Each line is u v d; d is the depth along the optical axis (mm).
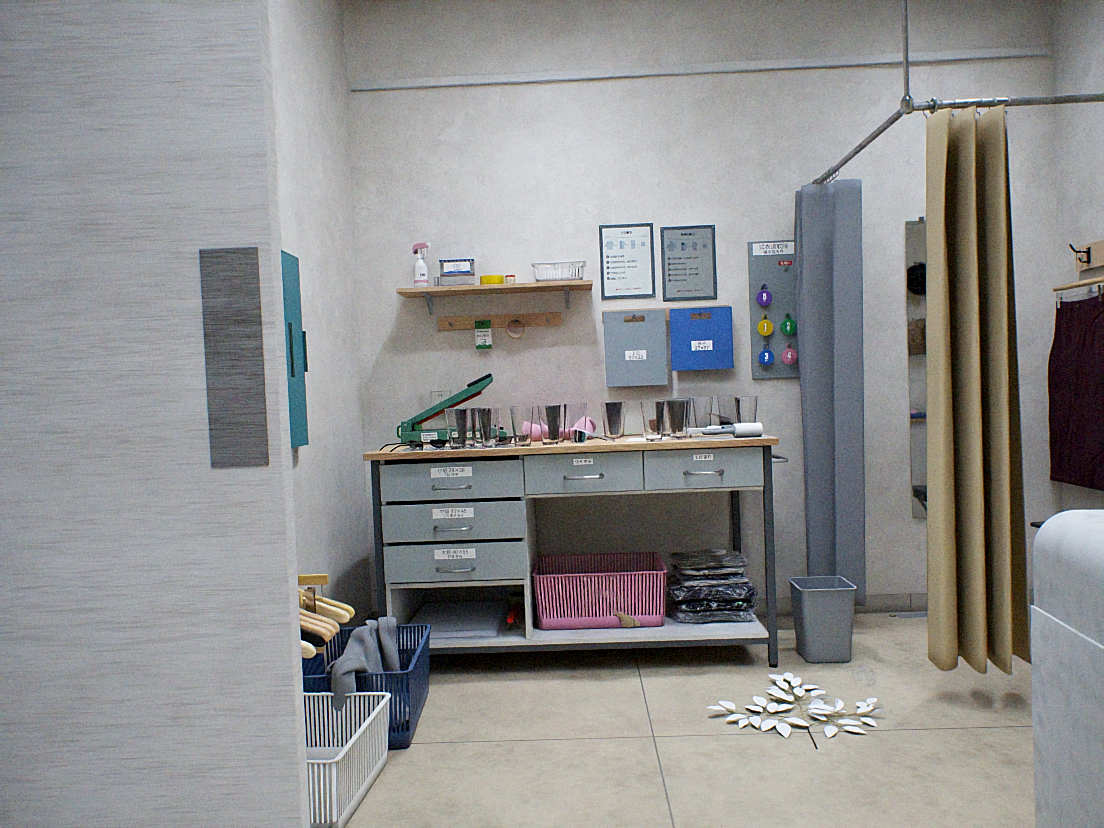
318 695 2402
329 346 3290
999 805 2009
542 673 3087
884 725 2500
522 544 3048
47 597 1164
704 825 1972
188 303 1151
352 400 3596
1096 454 3303
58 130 1141
